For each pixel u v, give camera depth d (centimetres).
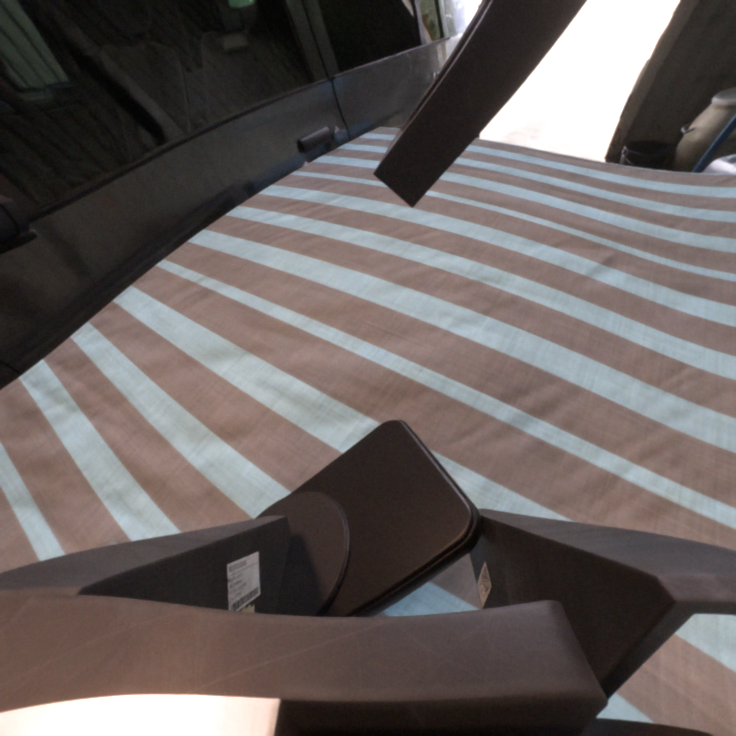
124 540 21.3
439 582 18.4
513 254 34.9
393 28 146.4
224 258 40.8
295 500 14.4
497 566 8.5
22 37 224.7
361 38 146.6
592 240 35.6
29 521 22.8
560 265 33.3
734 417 21.3
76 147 63.6
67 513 22.9
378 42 143.7
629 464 20.6
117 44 258.0
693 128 179.7
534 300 30.6
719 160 179.6
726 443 20.3
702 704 13.7
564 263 33.5
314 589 10.4
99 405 29.2
